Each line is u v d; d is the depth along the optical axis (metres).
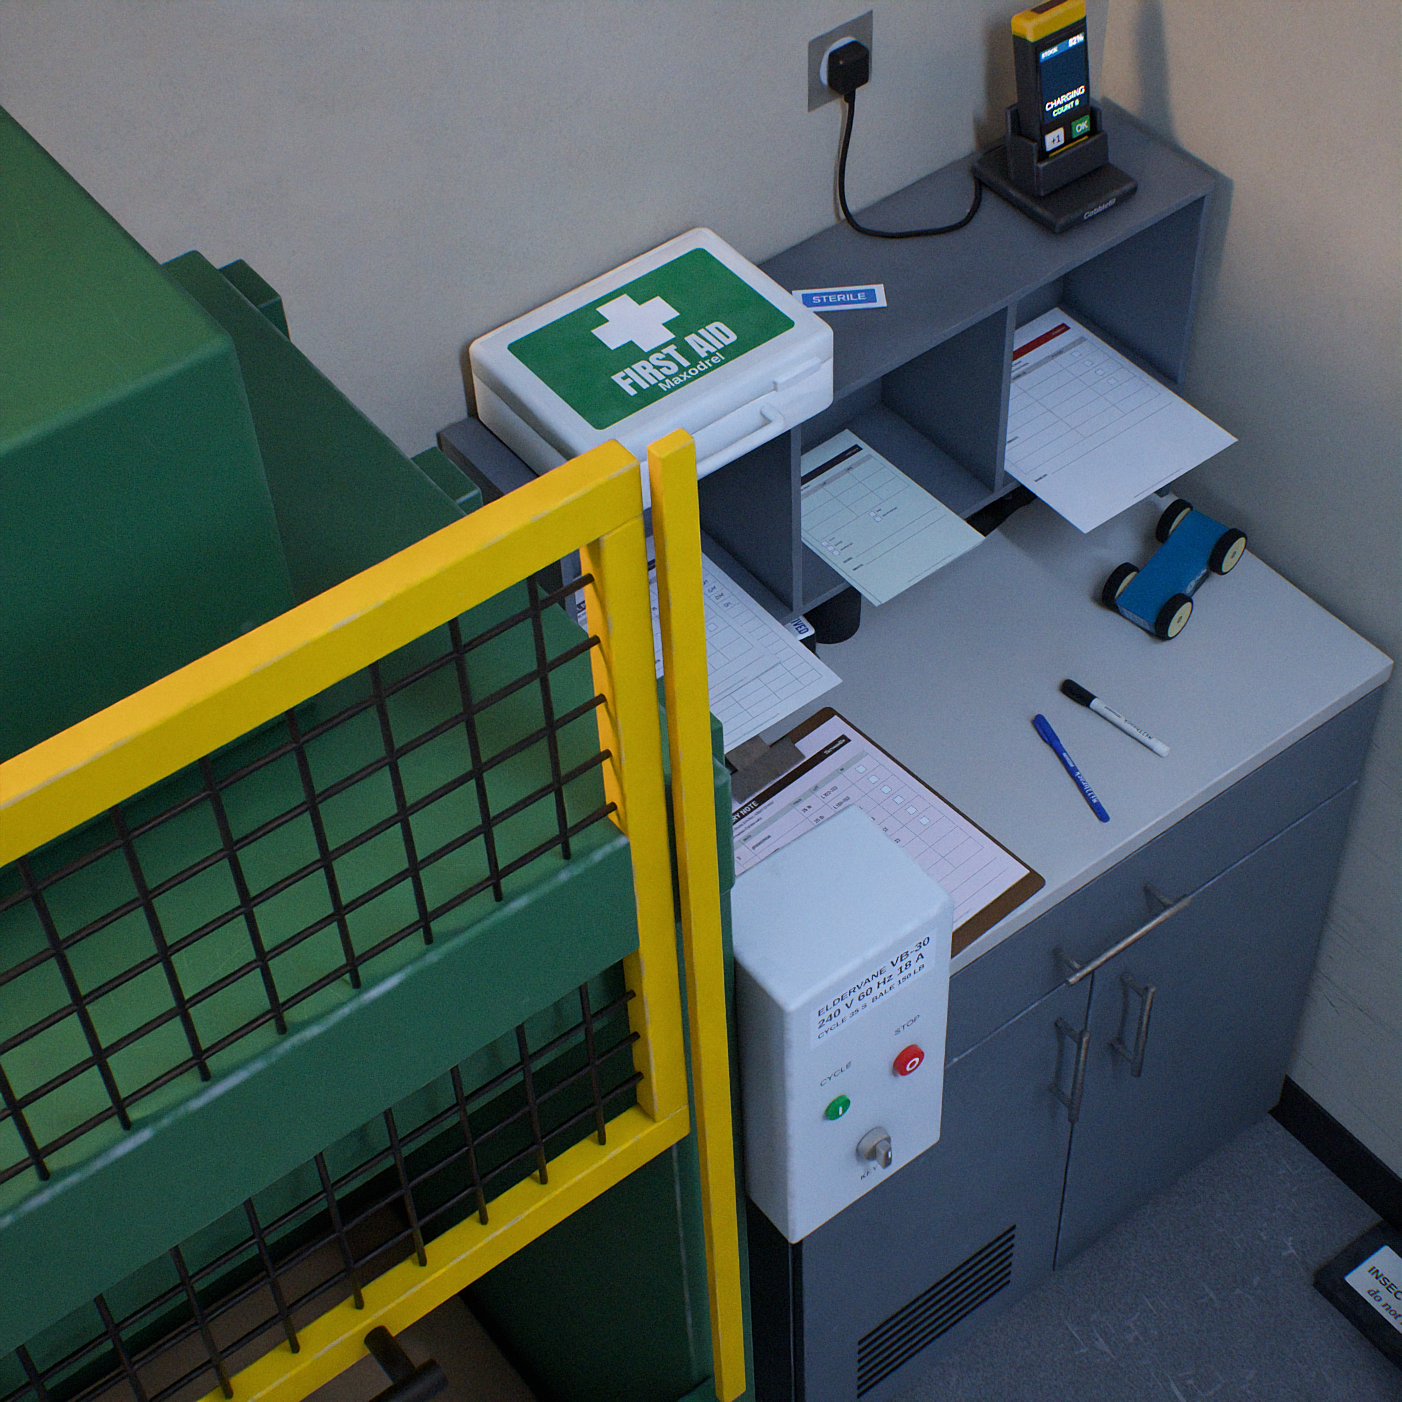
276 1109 1.472
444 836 1.539
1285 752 2.628
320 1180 1.617
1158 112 2.579
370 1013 1.473
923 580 2.759
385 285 2.166
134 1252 1.469
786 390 2.250
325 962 1.480
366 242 2.124
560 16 2.109
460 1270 1.728
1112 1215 3.160
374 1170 1.651
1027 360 2.736
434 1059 1.547
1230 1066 3.103
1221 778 2.566
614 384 2.205
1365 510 2.619
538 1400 2.659
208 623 1.501
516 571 1.309
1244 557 2.766
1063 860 2.500
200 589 1.479
